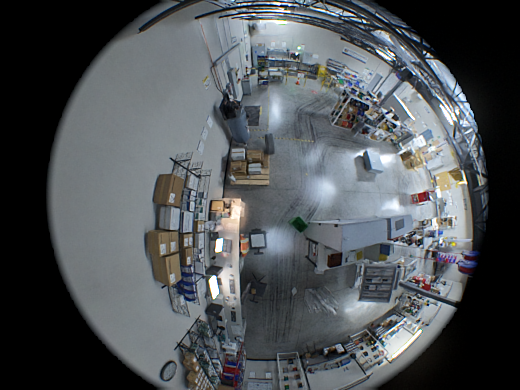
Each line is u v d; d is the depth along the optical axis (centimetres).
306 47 352.8
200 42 74.6
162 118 86.4
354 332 201.6
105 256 27.6
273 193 335.3
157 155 93.5
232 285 210.1
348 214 322.7
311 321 238.7
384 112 251.1
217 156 273.0
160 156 98.6
